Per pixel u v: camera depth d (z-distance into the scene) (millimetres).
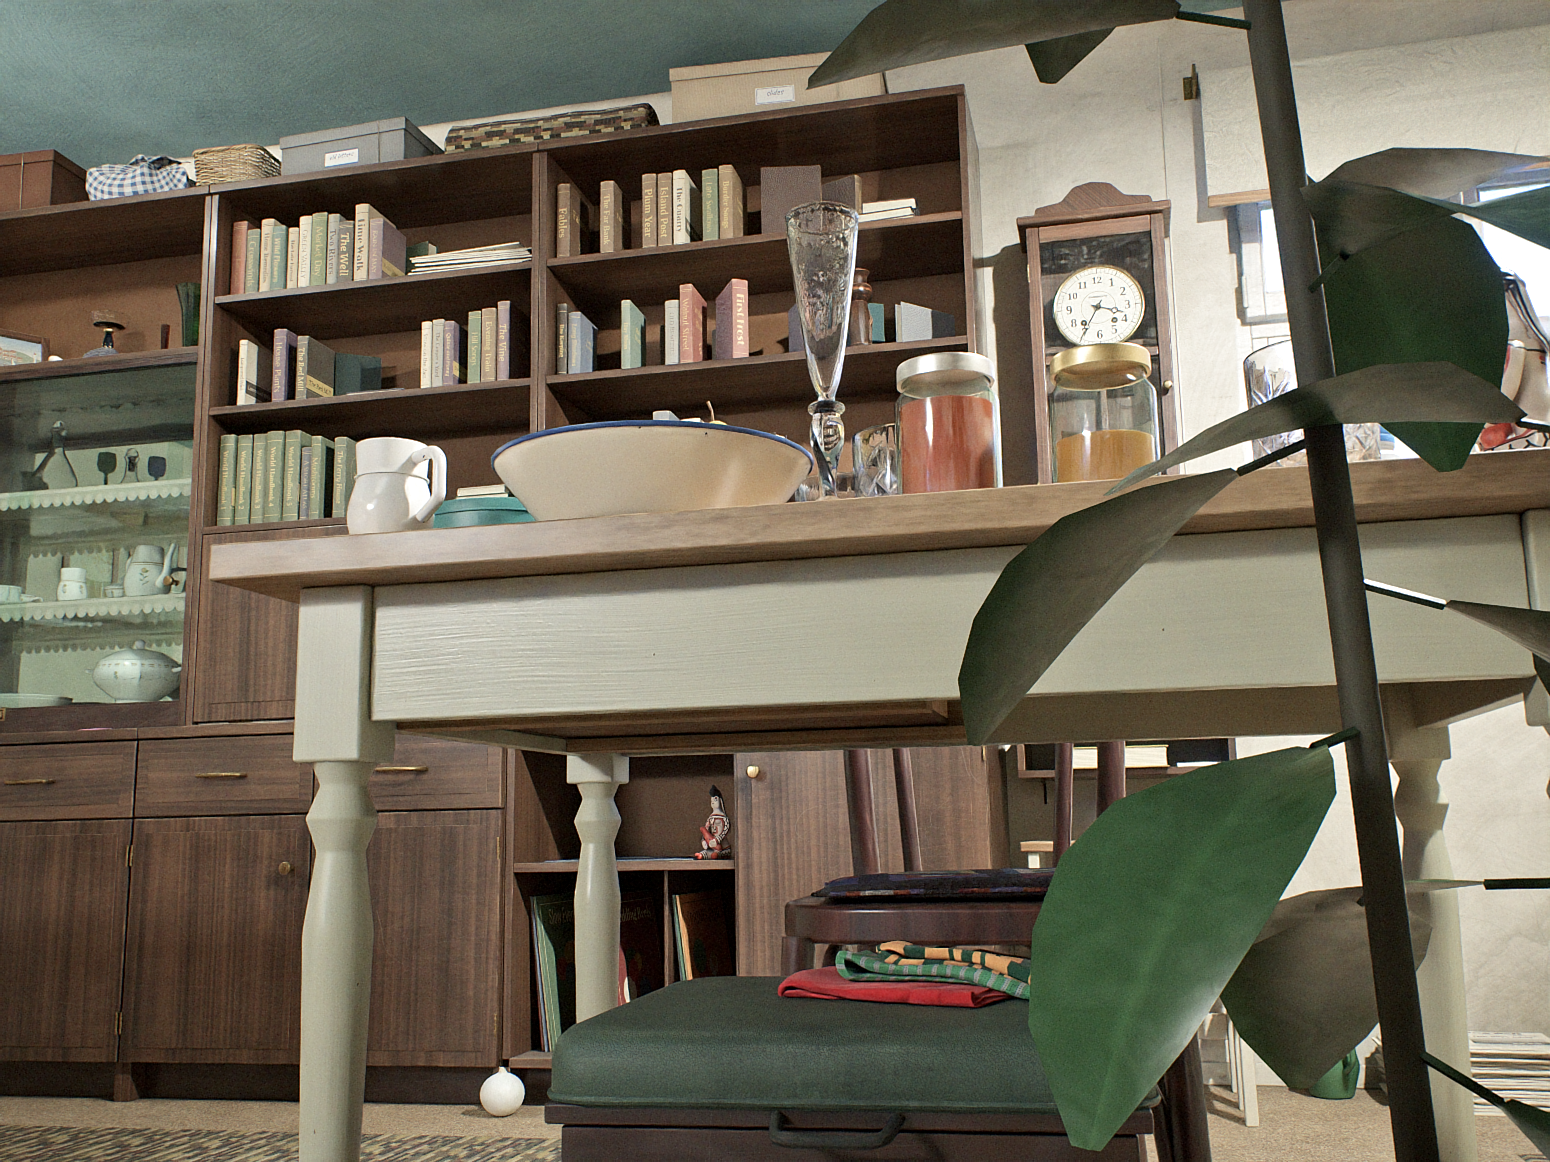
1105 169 3347
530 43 3380
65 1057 3051
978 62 3460
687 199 3303
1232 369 3203
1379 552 936
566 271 3310
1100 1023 457
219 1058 2969
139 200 3551
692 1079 832
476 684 1069
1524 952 2882
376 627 1096
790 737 1477
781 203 3272
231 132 3779
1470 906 2917
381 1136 2581
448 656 1078
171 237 3759
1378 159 709
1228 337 3217
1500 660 909
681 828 3298
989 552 996
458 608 1083
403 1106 2893
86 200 3801
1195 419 3204
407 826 2956
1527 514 910
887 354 3078
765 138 3280
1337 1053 729
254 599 3306
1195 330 3237
